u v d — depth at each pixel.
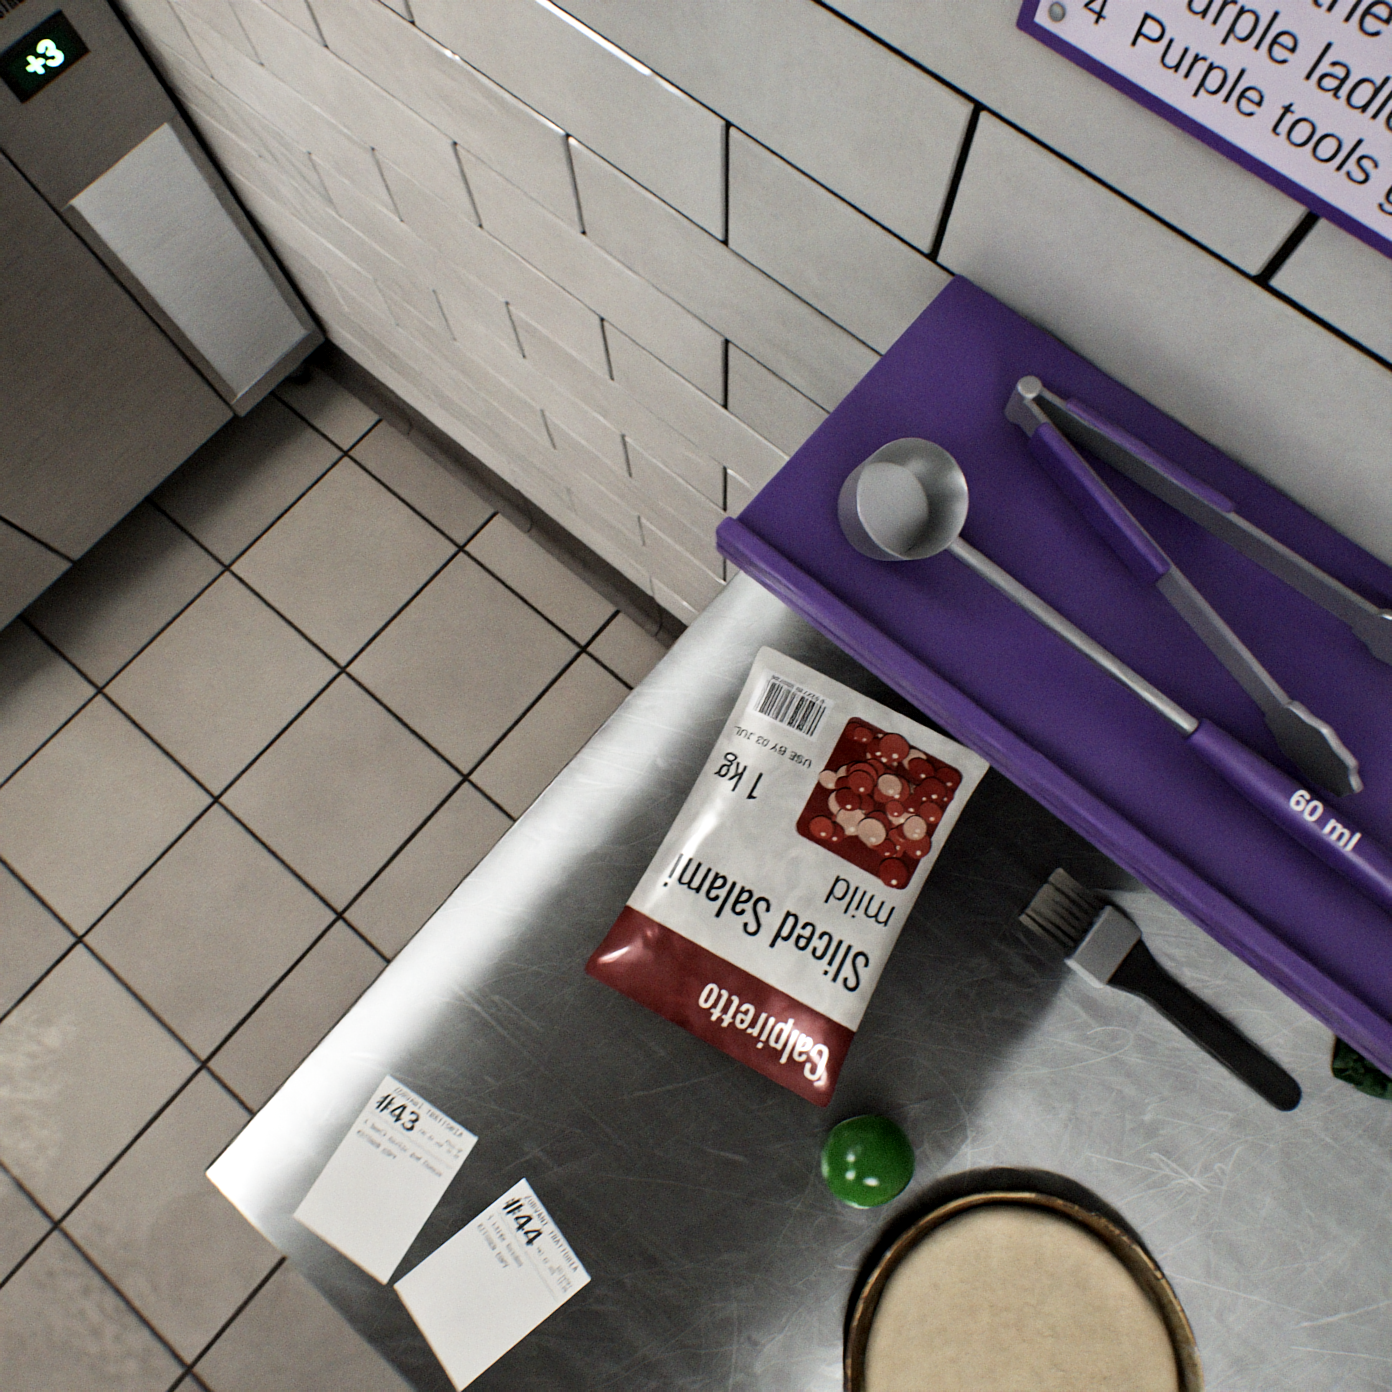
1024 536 0.483
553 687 1.682
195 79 1.131
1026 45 0.404
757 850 0.663
